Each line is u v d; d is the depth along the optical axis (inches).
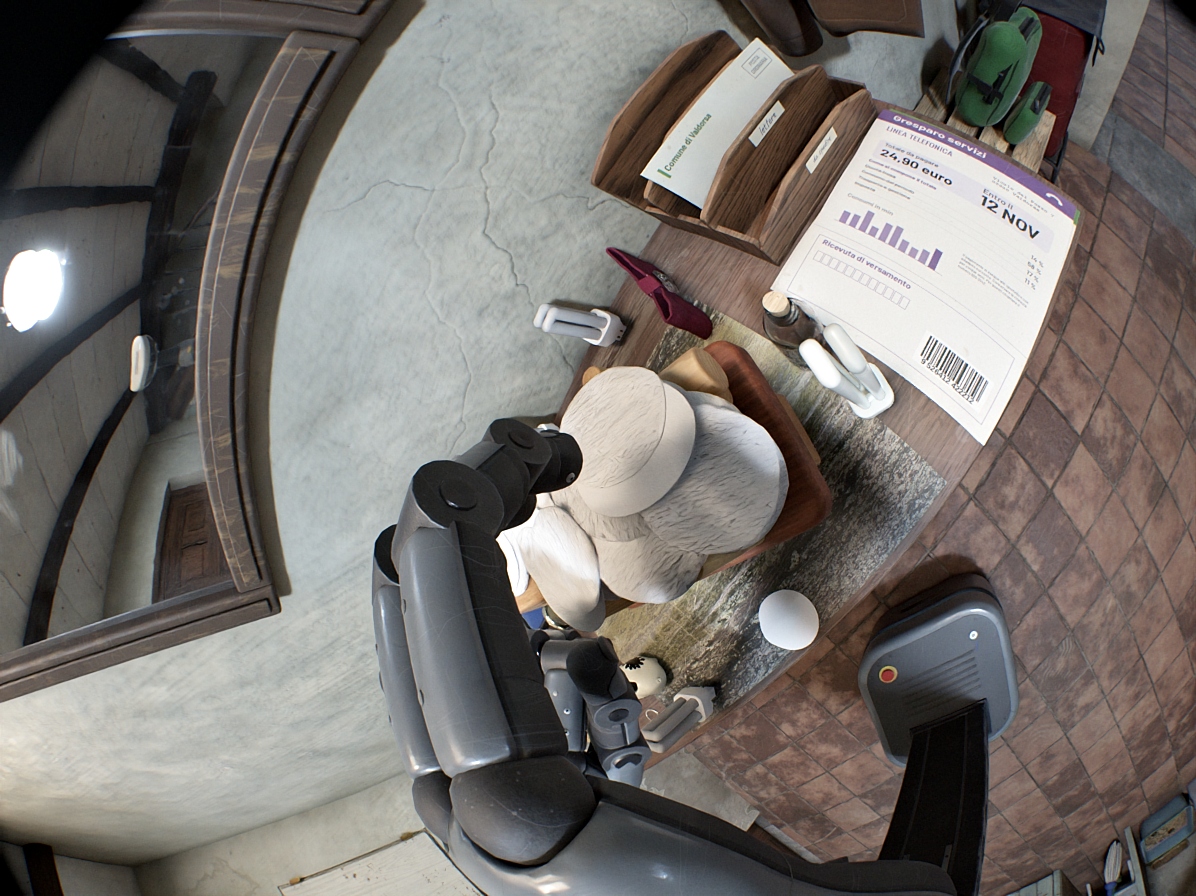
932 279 8.13
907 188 7.18
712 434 5.95
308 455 9.43
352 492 12.08
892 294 9.11
